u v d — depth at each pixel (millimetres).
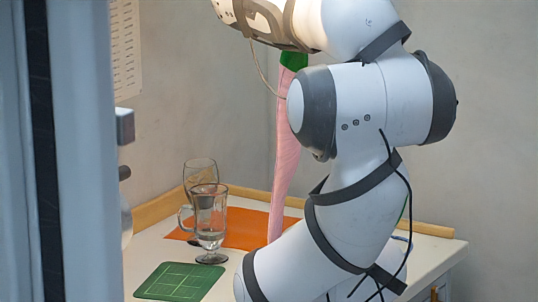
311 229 1873
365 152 1796
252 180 3344
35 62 1055
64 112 1059
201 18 3052
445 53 2909
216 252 2851
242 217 3034
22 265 1103
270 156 3386
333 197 1811
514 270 2912
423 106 1788
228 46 3160
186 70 3038
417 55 1843
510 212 2883
